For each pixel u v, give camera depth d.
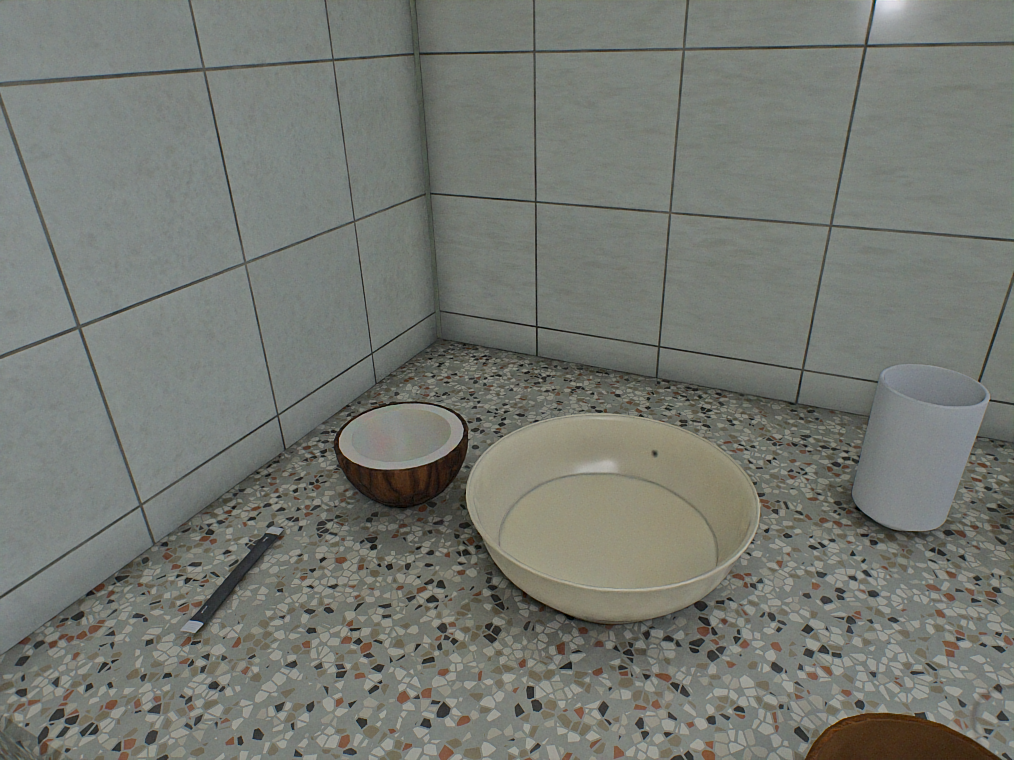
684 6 0.602
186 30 0.485
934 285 0.609
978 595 0.469
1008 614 0.454
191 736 0.391
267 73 0.557
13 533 0.439
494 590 0.486
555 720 0.394
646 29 0.624
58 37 0.410
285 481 0.613
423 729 0.391
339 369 0.713
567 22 0.652
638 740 0.381
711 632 0.447
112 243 0.464
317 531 0.550
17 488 0.436
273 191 0.586
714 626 0.452
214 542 0.542
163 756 0.380
